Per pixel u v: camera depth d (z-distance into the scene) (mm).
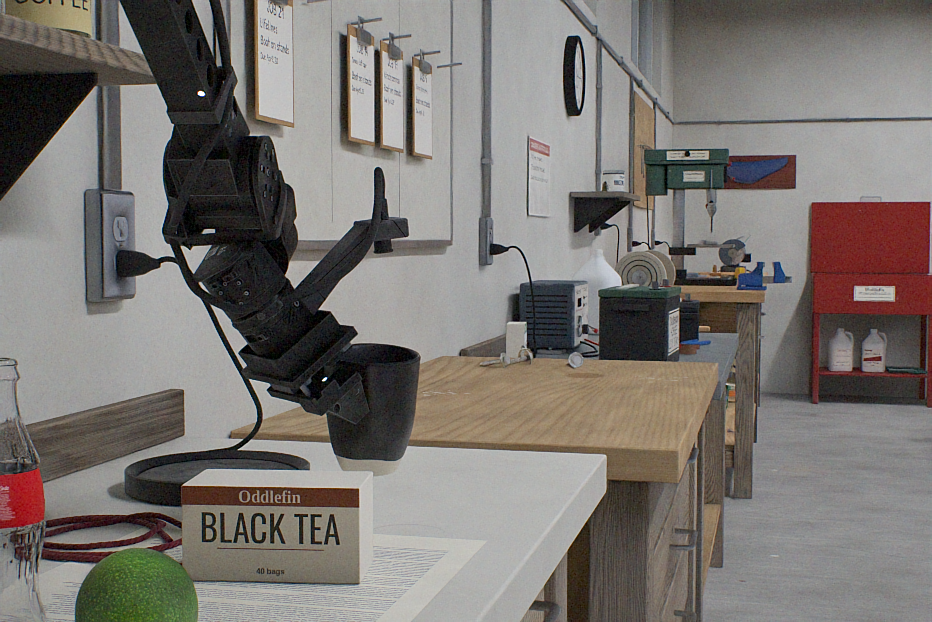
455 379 2384
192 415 1642
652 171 6141
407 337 2604
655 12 8225
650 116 7365
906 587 4061
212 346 1698
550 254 4257
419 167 2606
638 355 3131
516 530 1069
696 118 9182
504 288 3537
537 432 1737
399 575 923
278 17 1806
